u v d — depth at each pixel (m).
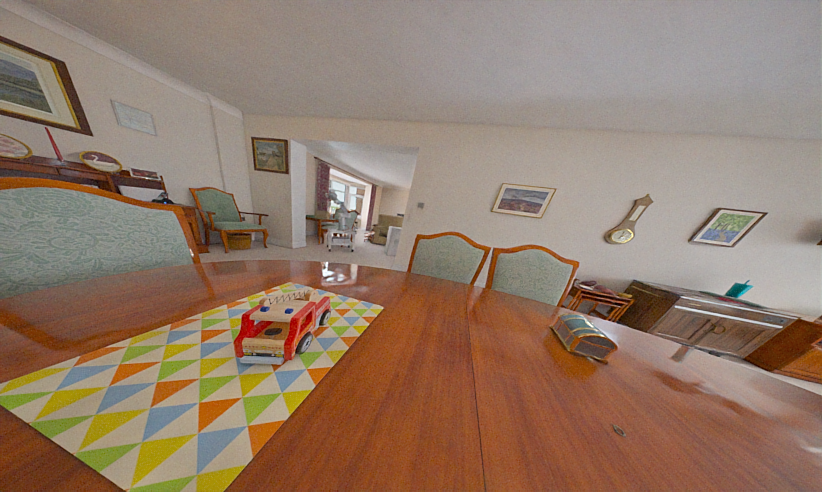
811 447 0.286
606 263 1.883
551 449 0.230
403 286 0.680
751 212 1.487
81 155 1.456
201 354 0.284
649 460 0.234
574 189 1.751
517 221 1.965
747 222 1.516
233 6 0.992
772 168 1.401
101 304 0.359
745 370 0.471
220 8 1.014
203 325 0.343
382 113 1.845
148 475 0.162
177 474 0.165
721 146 1.430
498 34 0.929
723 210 1.529
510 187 1.862
